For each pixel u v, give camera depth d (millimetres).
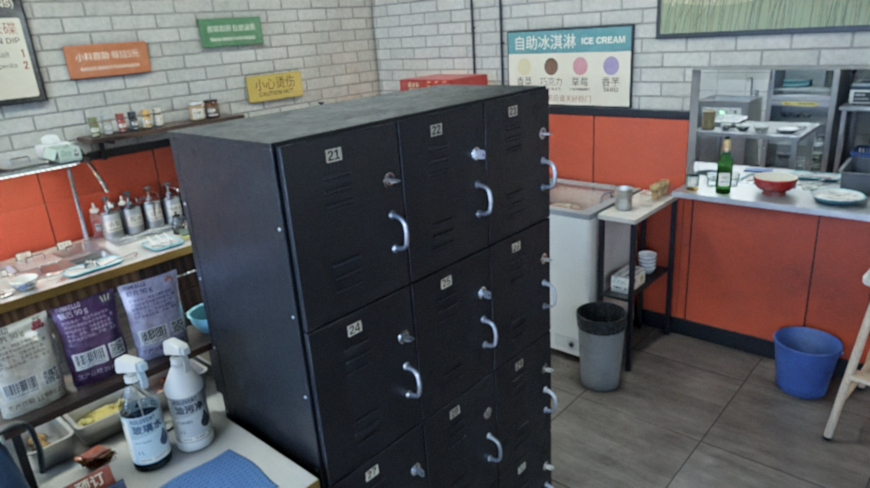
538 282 1932
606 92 3526
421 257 1503
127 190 3500
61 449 1532
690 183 3231
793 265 3145
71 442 1553
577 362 3449
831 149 6084
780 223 3129
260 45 3955
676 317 3661
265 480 1354
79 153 2944
